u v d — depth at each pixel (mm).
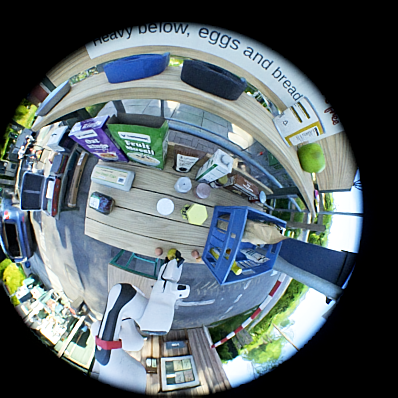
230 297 1563
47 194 555
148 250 469
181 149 285
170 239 479
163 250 478
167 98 63
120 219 446
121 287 188
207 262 428
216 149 1338
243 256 534
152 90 51
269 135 63
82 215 1131
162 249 477
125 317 229
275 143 66
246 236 267
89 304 1140
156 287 238
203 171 357
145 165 445
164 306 172
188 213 320
